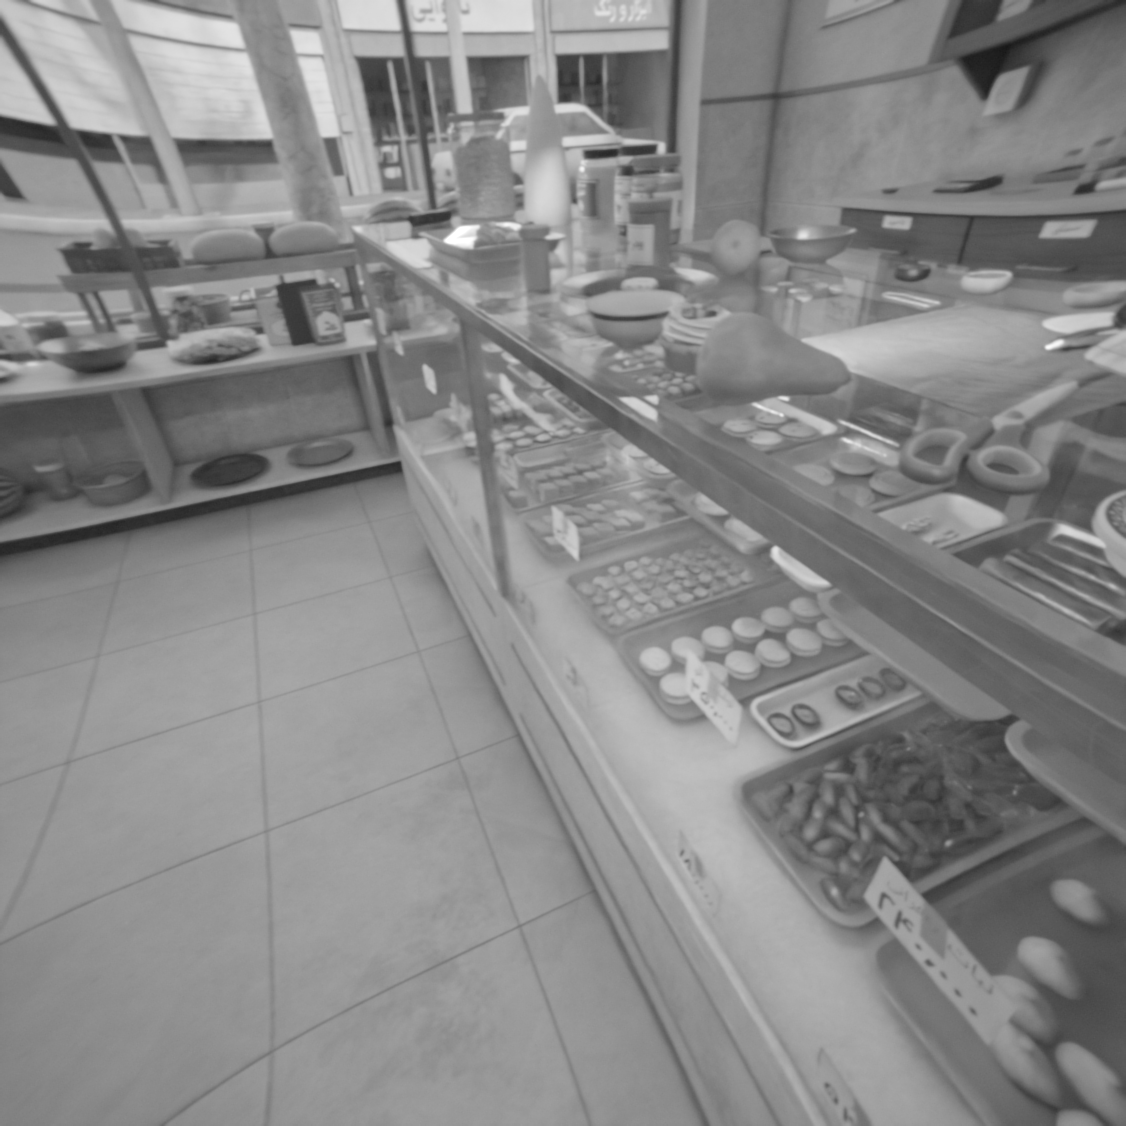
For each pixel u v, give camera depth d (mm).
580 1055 988
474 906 1181
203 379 2583
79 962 1166
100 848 1333
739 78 2862
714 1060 770
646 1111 935
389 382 1898
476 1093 961
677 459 479
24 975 1168
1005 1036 600
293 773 1454
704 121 2885
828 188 2824
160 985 1117
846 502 394
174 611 1992
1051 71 2090
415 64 2529
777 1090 625
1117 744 248
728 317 483
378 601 1975
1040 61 2109
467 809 1349
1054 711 265
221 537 2356
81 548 2342
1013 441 404
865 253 1000
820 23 2702
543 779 1398
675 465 484
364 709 1602
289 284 2321
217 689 1694
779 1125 636
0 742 1595
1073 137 2058
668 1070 969
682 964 785
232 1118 976
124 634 1911
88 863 1310
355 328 2601
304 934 1159
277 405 2735
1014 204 1766
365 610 1941
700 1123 925
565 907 1170
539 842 1278
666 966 848
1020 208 1756
